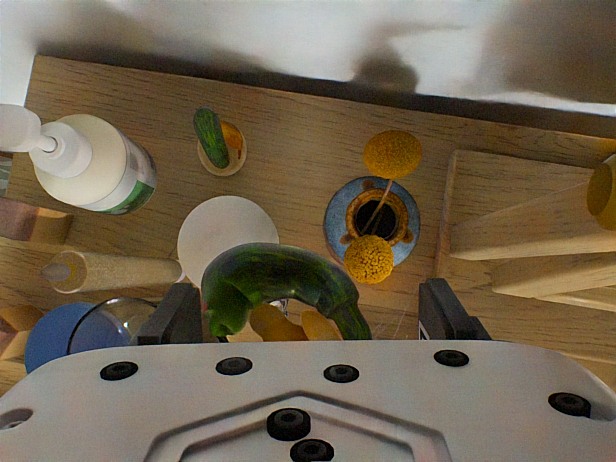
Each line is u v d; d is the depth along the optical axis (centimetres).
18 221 38.5
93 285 27.2
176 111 46.7
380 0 32.2
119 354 10.2
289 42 40.3
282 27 38.0
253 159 46.2
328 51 40.8
